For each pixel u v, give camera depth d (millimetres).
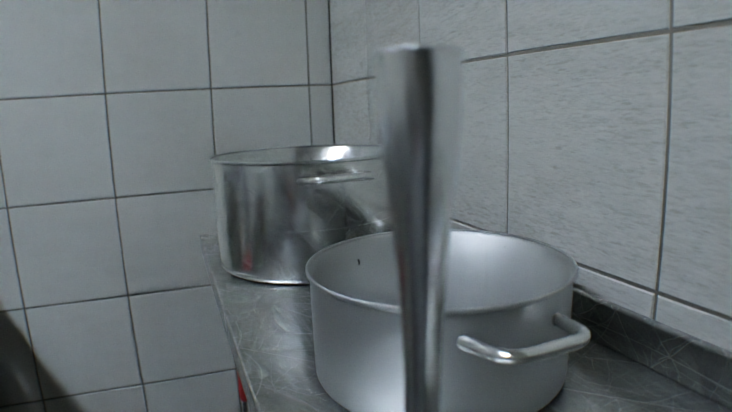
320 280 426
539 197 508
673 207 362
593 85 425
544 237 506
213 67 991
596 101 424
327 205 603
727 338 328
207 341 1070
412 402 178
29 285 924
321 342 364
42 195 910
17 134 879
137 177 970
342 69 1015
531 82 500
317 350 377
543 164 497
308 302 565
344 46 991
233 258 647
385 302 498
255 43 1012
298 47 1045
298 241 606
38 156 898
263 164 592
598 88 420
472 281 493
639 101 382
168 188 995
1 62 851
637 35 377
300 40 1044
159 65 953
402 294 172
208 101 997
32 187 902
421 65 149
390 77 153
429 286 167
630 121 392
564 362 353
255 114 1035
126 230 977
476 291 493
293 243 606
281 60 1037
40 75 878
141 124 958
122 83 933
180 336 1047
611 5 395
